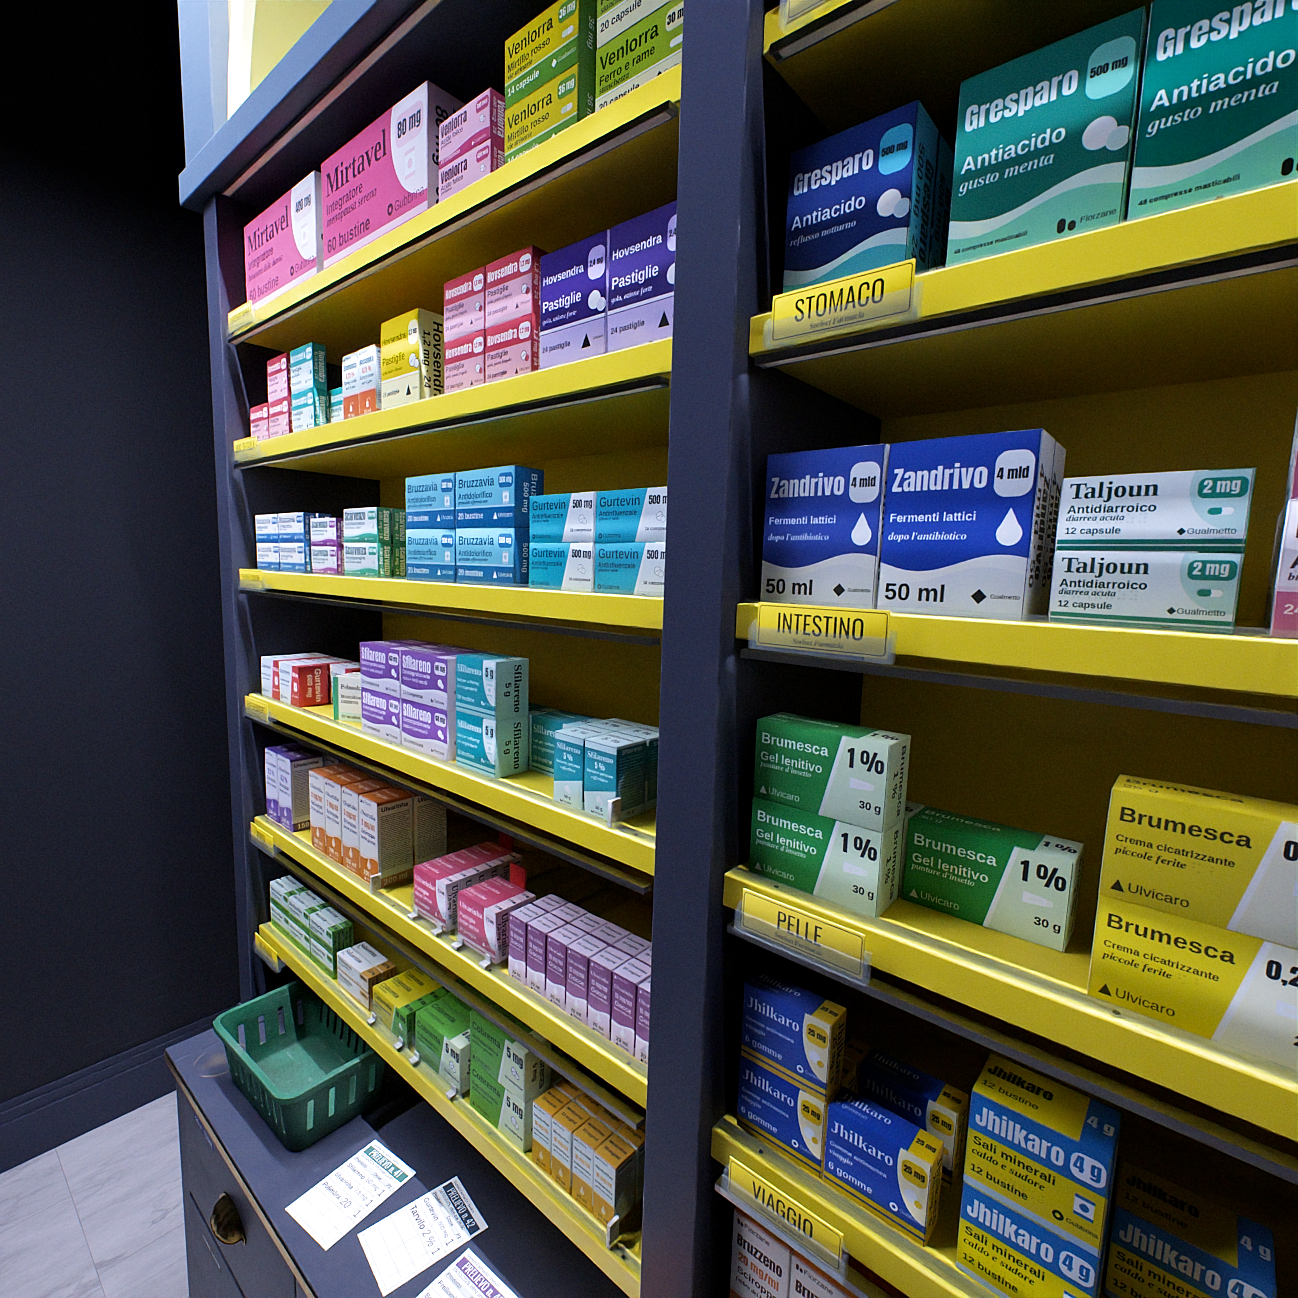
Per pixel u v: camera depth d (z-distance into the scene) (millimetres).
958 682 445
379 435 899
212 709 2319
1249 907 383
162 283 2092
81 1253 1785
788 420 603
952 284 442
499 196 706
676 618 587
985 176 441
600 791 720
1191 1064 390
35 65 1833
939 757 740
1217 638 369
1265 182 356
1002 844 508
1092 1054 422
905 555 493
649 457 975
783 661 528
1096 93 400
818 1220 541
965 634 453
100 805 2111
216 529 2272
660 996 632
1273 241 343
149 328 2080
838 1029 573
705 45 526
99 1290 1697
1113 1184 501
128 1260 1771
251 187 1175
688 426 563
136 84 1996
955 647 457
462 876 955
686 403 563
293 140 1039
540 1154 838
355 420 966
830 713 734
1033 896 497
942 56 512
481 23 802
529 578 771
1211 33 366
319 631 1408
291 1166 1056
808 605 508
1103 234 388
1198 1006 401
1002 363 543
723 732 576
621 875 669
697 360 553
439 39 829
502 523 795
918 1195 523
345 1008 1134
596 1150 771
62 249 1912
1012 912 507
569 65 672
